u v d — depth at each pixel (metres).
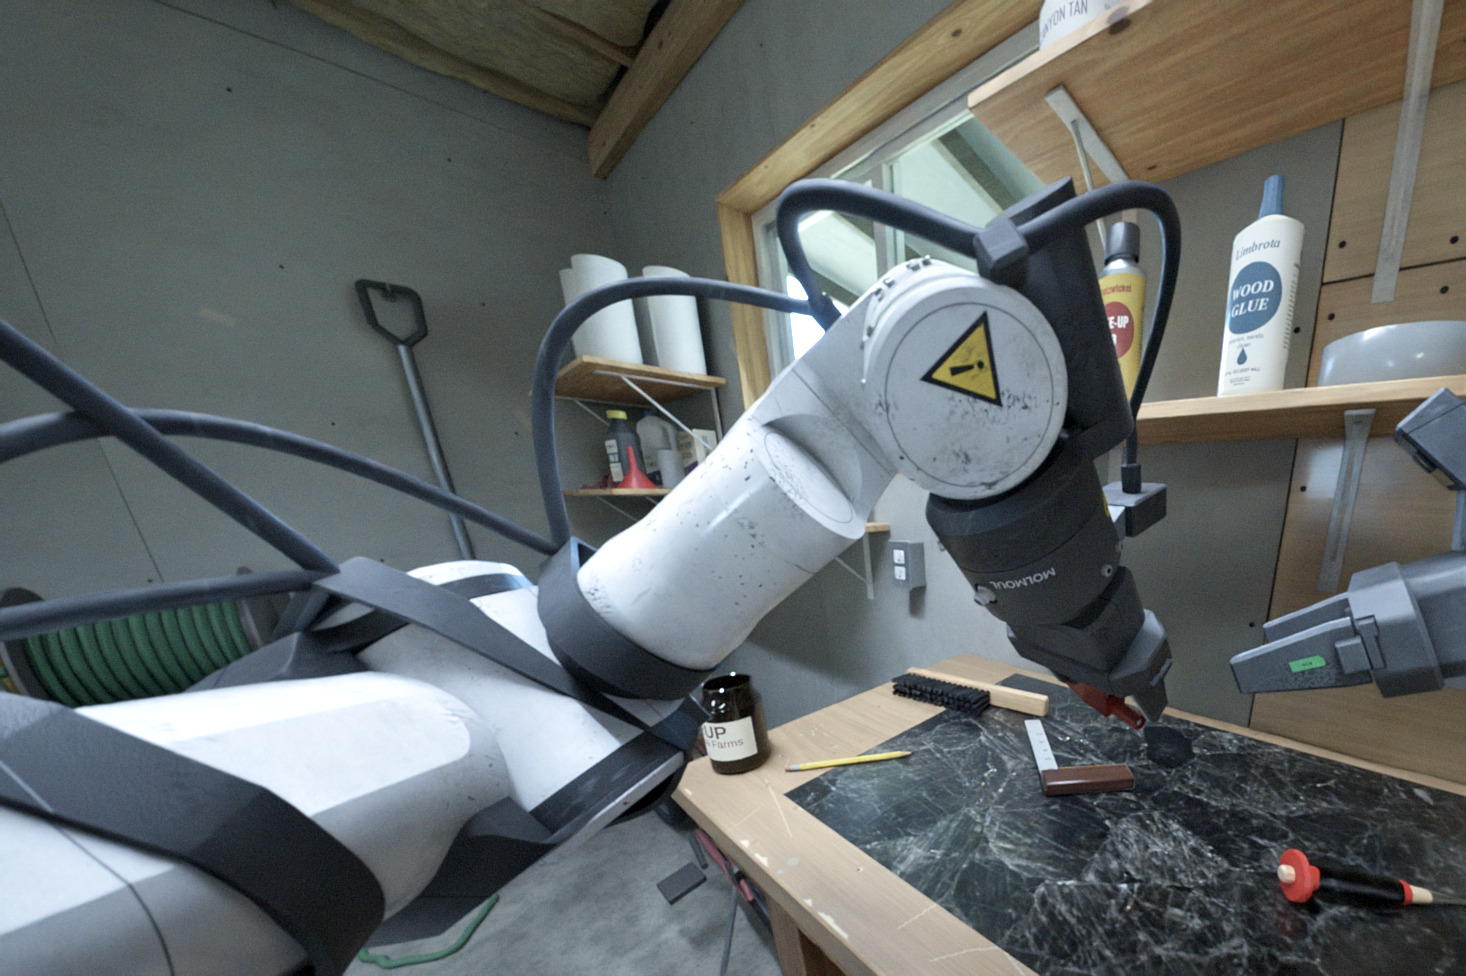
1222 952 0.376
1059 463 0.198
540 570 0.213
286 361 1.192
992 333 0.132
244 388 1.147
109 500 1.019
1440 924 0.397
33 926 0.070
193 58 0.985
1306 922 0.402
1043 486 0.194
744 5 1.031
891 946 0.382
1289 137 0.551
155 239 1.002
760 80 1.058
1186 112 0.519
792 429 0.209
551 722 0.192
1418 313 0.525
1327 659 0.220
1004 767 0.636
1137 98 0.501
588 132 1.584
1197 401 0.457
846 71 0.910
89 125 0.903
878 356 0.128
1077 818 0.536
